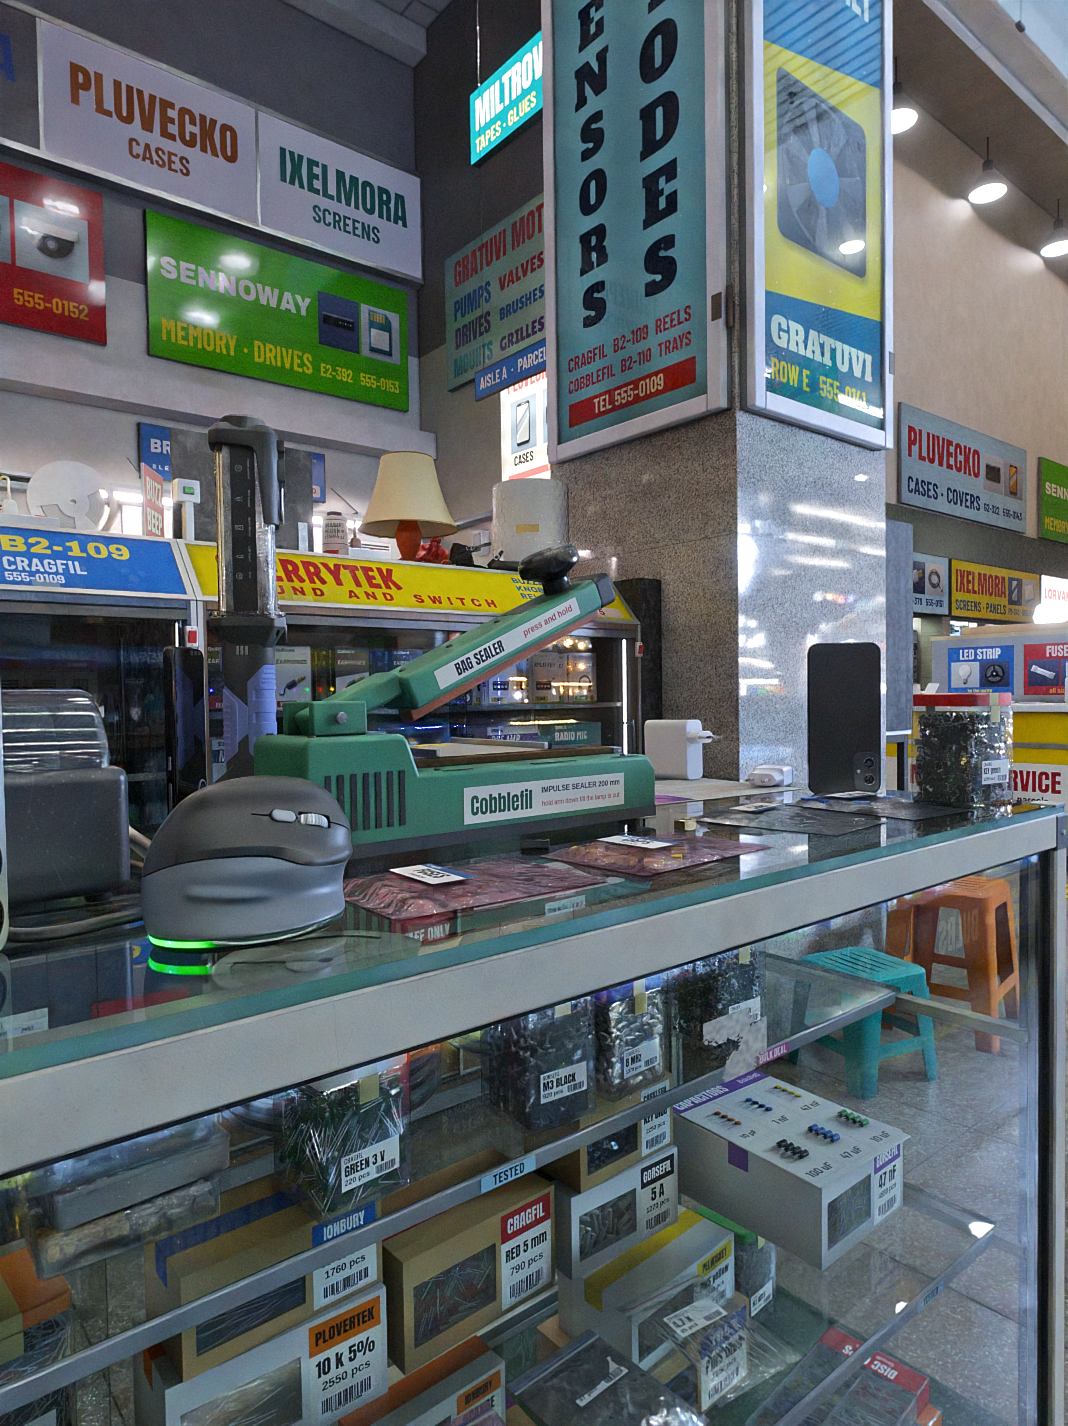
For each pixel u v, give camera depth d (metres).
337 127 10.077
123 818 0.481
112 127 8.431
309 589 1.977
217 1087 0.319
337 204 9.930
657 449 2.666
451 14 10.058
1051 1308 0.825
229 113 9.141
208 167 9.013
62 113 8.158
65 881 0.462
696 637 2.572
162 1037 0.308
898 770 4.302
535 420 9.041
